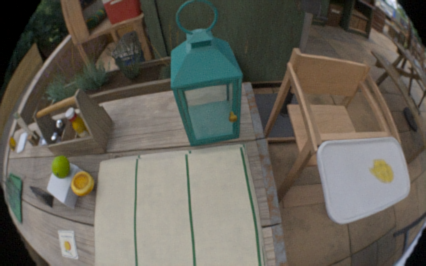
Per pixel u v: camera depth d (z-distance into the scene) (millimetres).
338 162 442
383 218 932
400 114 1478
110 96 1162
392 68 1293
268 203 416
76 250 336
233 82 353
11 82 1382
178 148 512
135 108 607
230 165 468
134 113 594
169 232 384
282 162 1293
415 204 857
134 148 519
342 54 2093
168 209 415
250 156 487
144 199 429
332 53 2087
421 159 1102
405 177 375
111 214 404
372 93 1662
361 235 914
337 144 467
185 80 334
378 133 493
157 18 1052
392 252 702
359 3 2227
